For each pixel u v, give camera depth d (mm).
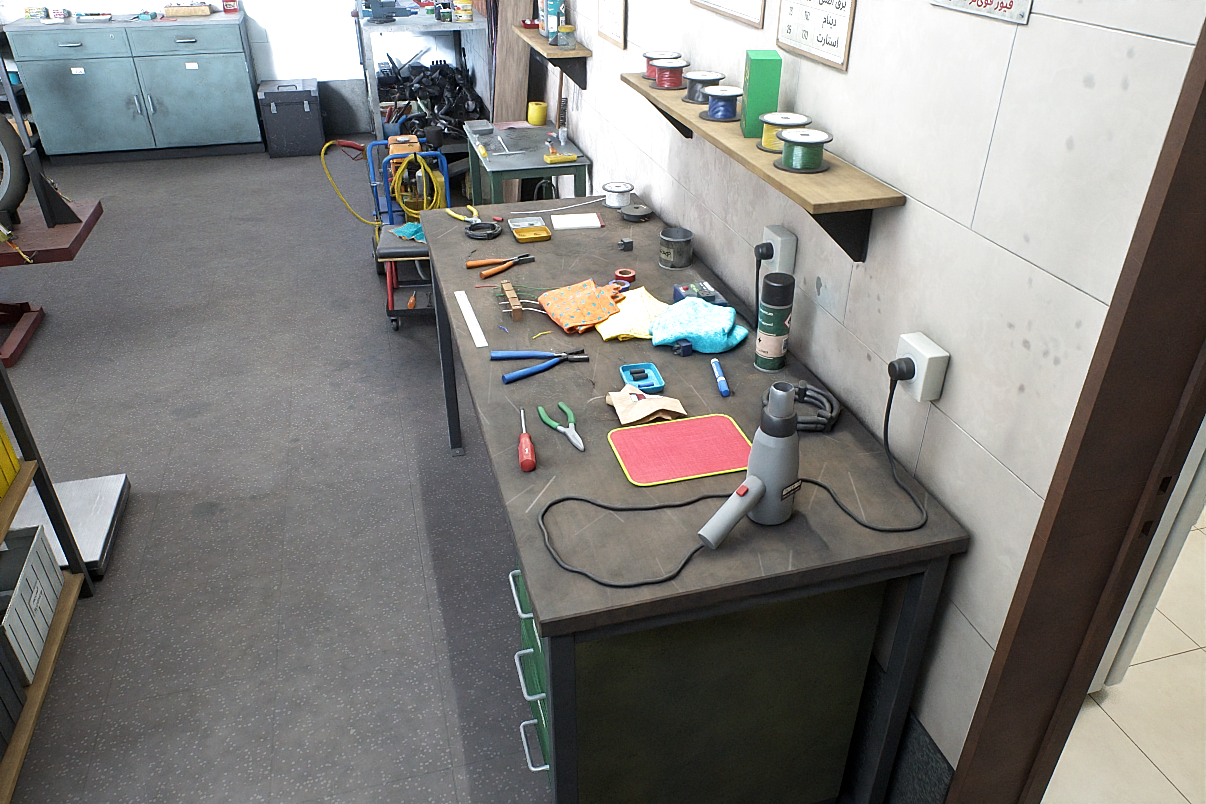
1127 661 2119
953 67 1290
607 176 3203
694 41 2230
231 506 2822
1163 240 1010
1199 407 1180
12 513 2047
